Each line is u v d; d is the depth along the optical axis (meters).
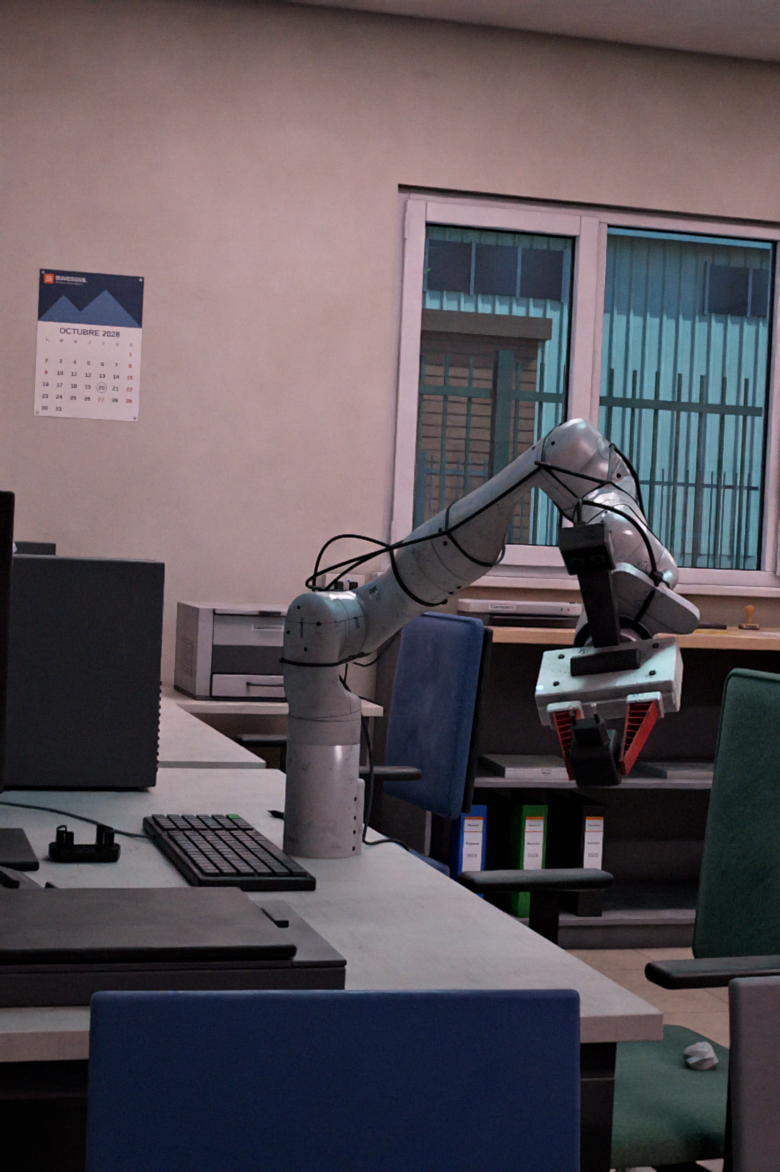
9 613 1.988
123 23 5.367
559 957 1.830
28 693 2.770
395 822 5.388
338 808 2.326
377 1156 1.409
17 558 2.758
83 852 2.219
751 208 5.923
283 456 5.544
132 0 5.371
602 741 1.507
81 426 5.380
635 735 1.536
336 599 2.330
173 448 5.454
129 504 5.426
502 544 2.204
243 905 1.767
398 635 5.427
